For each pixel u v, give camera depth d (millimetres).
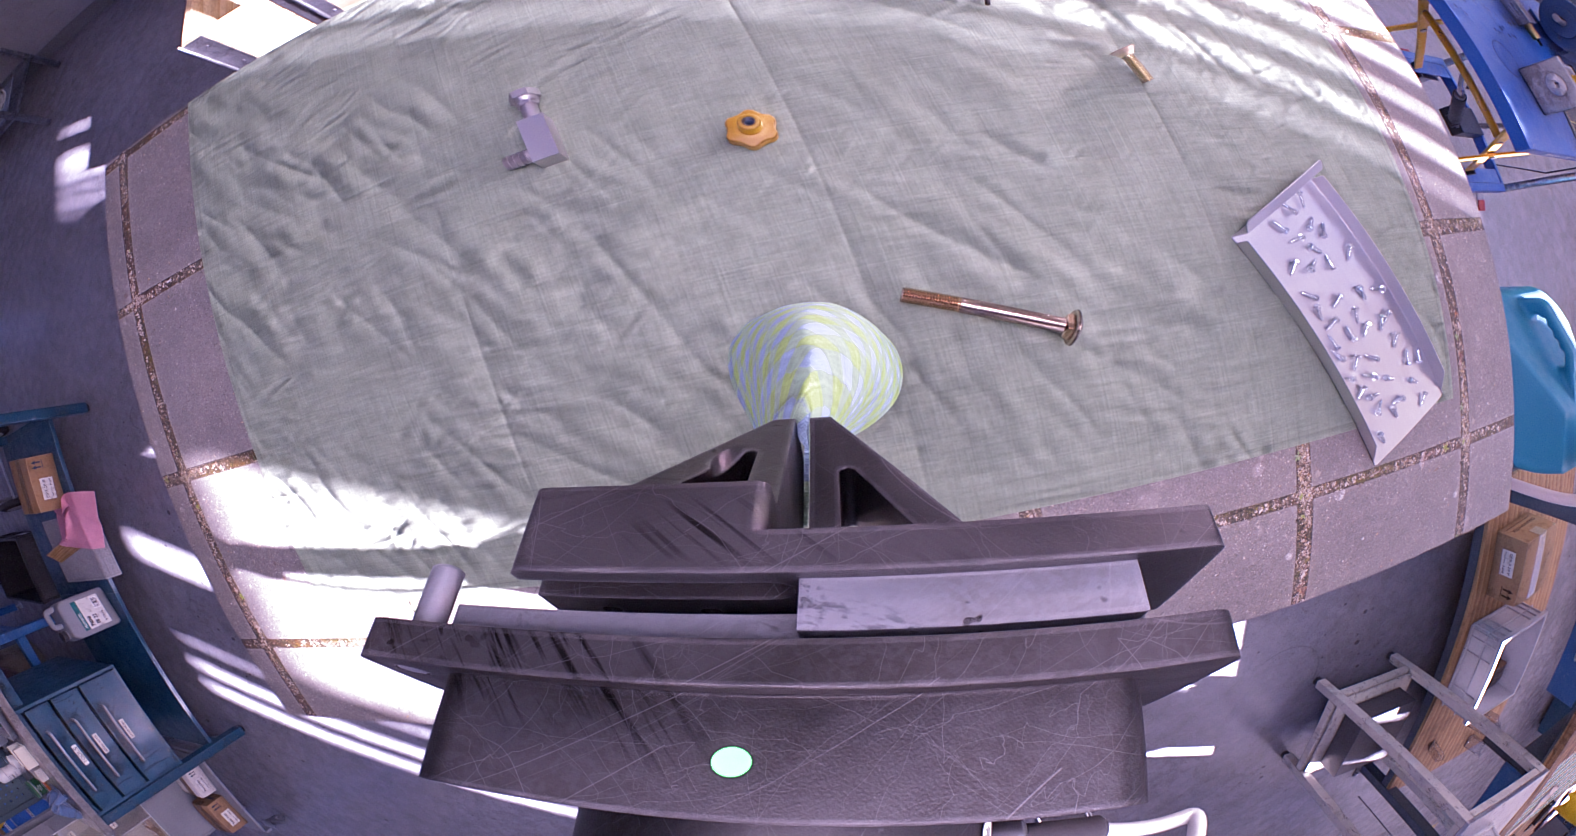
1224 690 1232
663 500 84
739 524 78
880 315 546
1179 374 492
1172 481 515
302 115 619
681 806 56
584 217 581
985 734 54
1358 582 1080
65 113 1668
